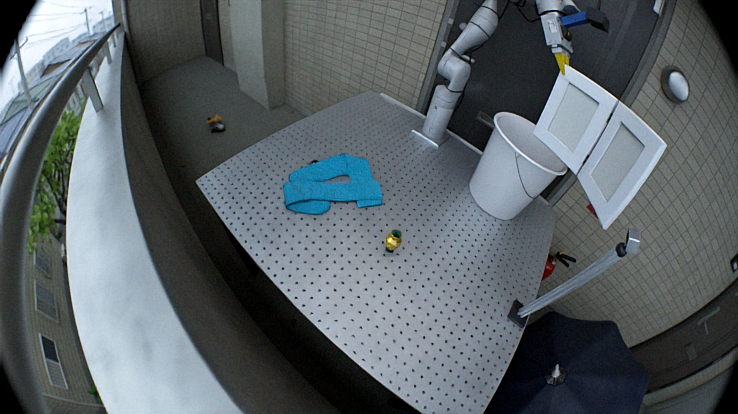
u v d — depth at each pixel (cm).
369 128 93.3
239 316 73.3
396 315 54.2
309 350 106.9
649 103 44.1
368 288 57.1
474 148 98.5
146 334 16.4
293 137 84.2
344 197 70.4
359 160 77.8
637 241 24.2
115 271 18.6
